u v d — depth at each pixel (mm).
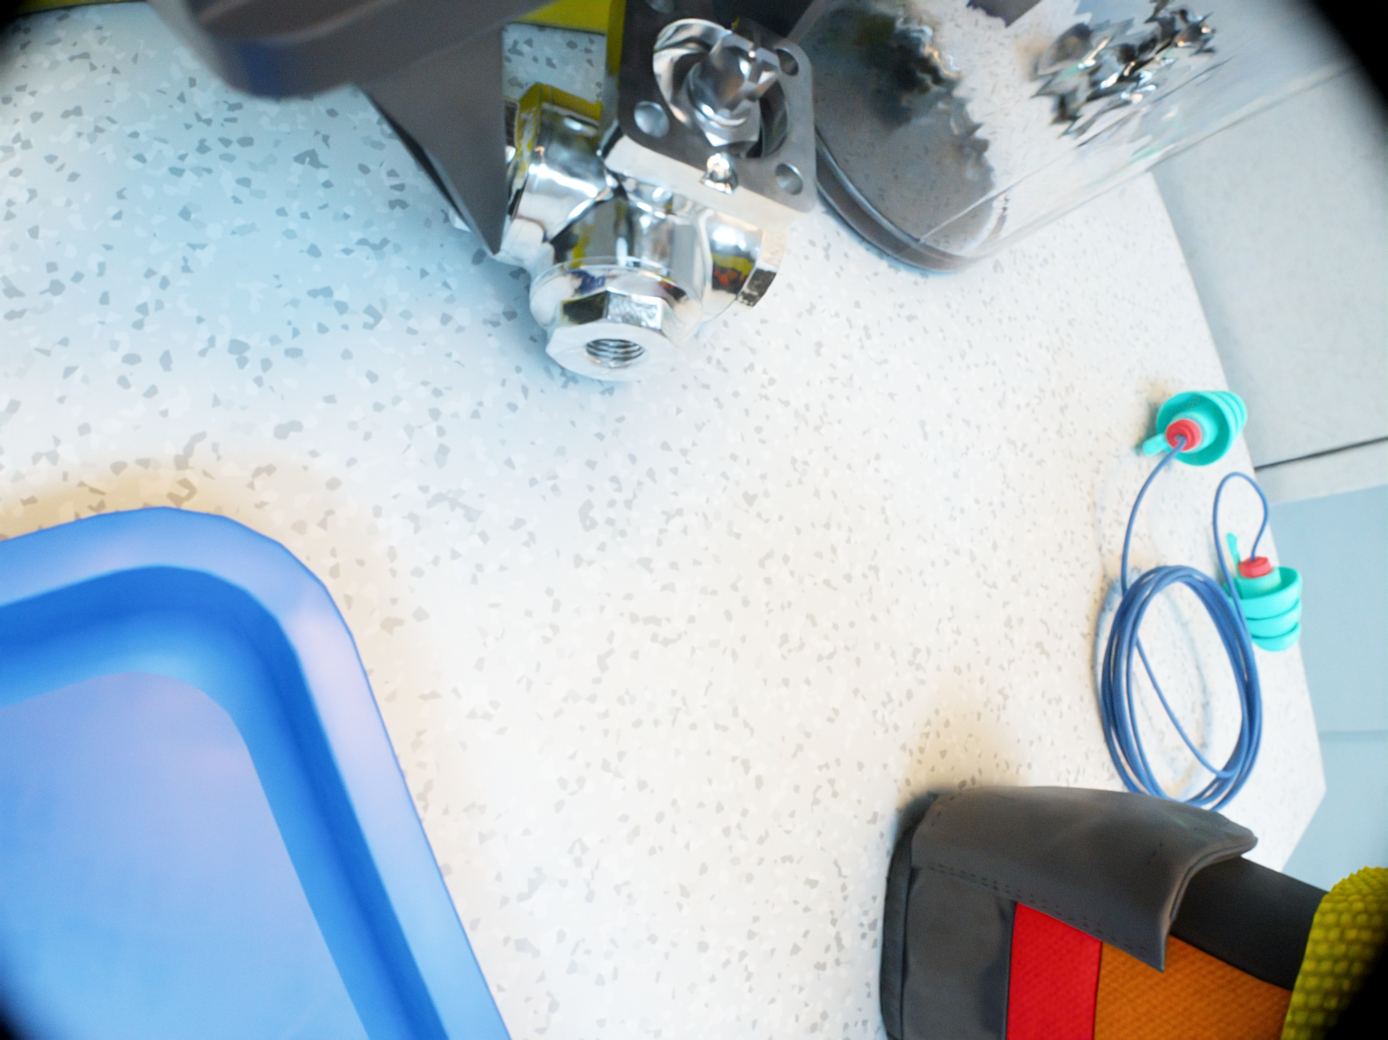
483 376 143
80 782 98
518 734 135
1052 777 209
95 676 102
